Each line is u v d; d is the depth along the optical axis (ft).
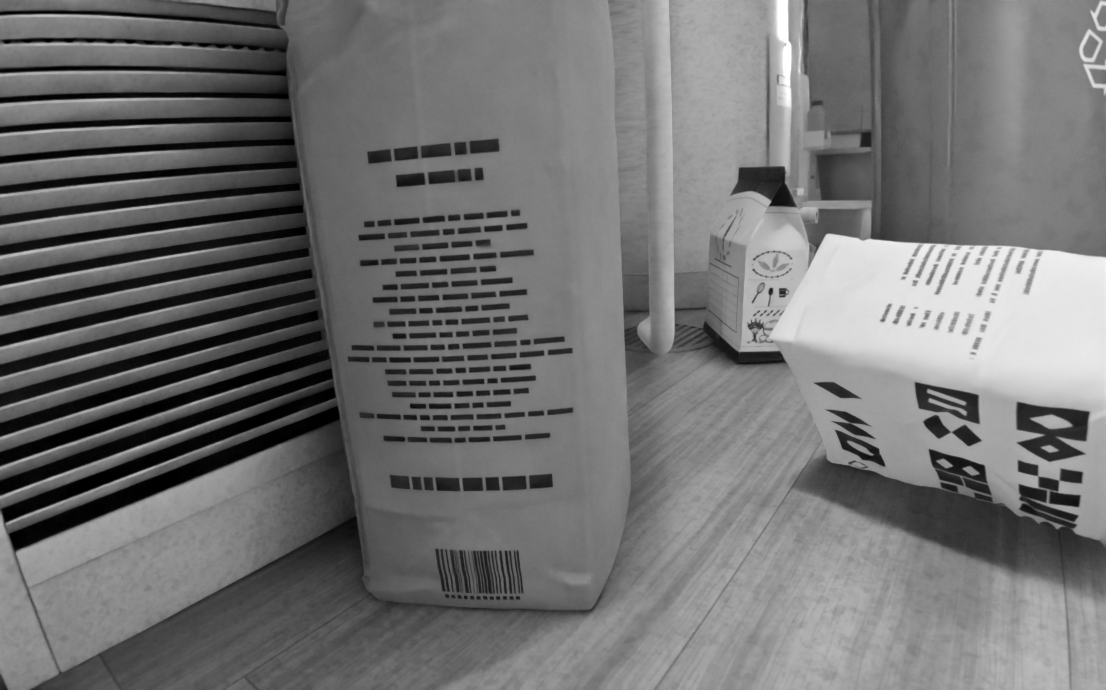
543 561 1.046
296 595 1.172
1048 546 1.111
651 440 1.764
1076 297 0.950
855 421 1.323
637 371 2.384
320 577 1.228
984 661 0.867
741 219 2.415
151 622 1.076
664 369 2.385
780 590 1.097
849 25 9.902
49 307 0.897
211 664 0.987
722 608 1.065
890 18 3.440
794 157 4.600
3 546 0.865
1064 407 0.893
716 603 1.080
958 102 3.101
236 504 1.206
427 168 0.894
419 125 0.880
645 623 1.045
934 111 3.190
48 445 1.959
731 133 3.308
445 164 0.890
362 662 0.992
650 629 1.030
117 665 0.976
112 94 2.268
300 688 0.936
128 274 1.011
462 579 1.078
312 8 0.869
